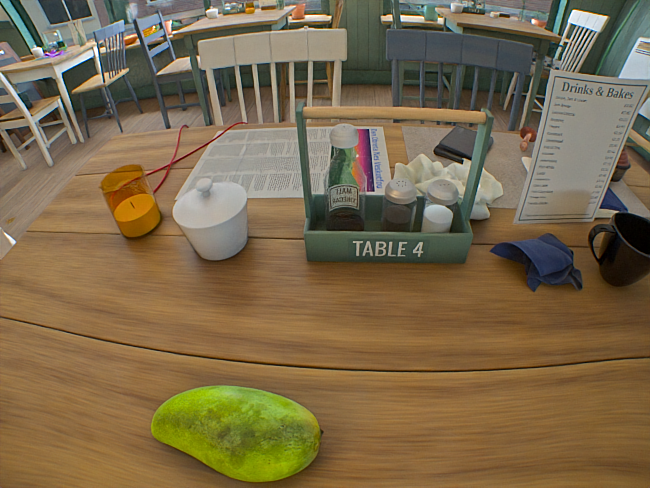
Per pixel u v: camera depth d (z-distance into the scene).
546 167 0.386
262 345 0.342
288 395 0.303
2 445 0.253
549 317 0.342
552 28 2.462
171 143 0.682
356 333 0.348
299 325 0.358
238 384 0.312
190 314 0.372
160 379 0.314
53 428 0.266
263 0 2.262
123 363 0.325
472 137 0.600
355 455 0.260
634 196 0.495
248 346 0.342
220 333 0.354
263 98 2.854
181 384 0.311
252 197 0.523
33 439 0.257
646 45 1.417
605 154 0.370
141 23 2.022
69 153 2.467
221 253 0.419
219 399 0.247
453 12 2.058
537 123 2.416
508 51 0.829
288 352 0.336
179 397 0.262
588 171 0.387
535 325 0.336
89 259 0.442
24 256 0.453
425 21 2.398
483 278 0.389
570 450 0.236
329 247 0.405
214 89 0.968
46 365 0.317
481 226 0.454
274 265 0.421
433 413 0.282
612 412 0.254
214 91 0.970
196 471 0.249
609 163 0.378
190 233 0.390
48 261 0.442
